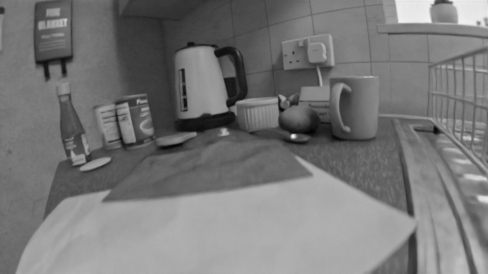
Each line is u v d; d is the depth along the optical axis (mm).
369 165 173
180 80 437
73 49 563
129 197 155
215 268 84
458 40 228
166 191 164
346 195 131
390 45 342
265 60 576
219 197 152
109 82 736
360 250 80
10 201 383
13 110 392
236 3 565
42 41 420
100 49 665
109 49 701
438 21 272
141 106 345
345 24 392
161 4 585
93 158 315
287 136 281
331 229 101
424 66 305
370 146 224
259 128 336
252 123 370
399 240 76
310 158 212
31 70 429
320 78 443
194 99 438
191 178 188
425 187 113
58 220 114
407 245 74
